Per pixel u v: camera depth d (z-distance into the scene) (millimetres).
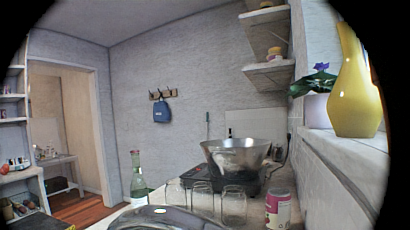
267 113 1615
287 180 814
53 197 2963
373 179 80
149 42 2099
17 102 1470
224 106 1801
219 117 1844
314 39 426
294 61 771
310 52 438
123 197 2761
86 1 1357
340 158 140
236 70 1688
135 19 1799
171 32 1941
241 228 474
